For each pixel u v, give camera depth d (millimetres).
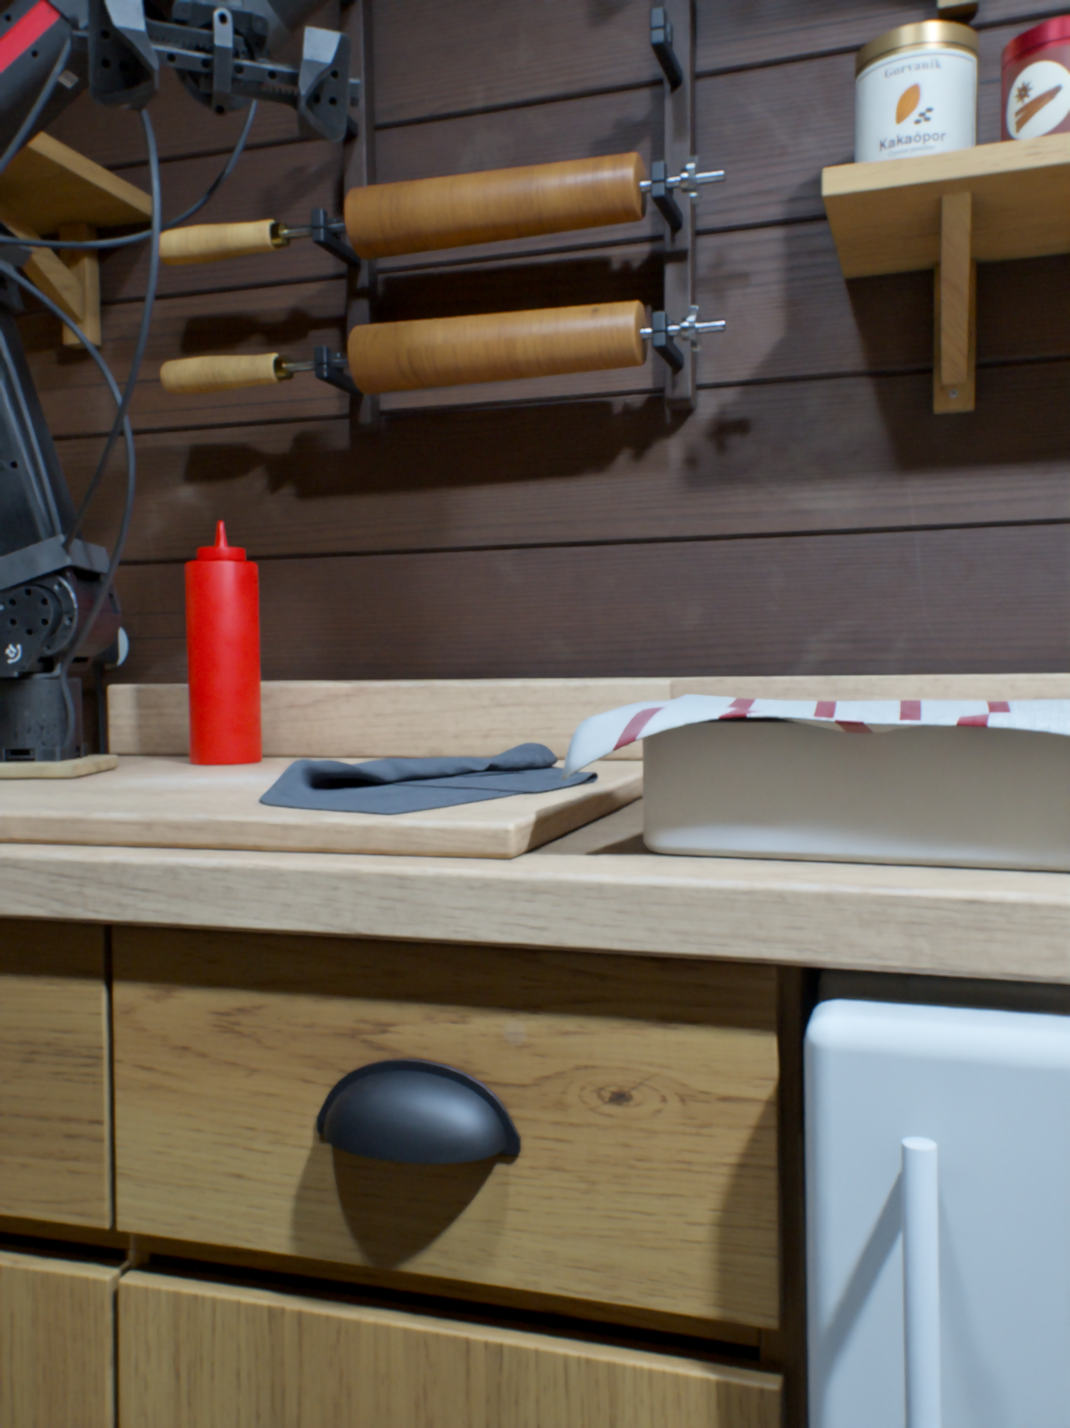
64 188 1203
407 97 1201
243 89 796
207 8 777
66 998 652
